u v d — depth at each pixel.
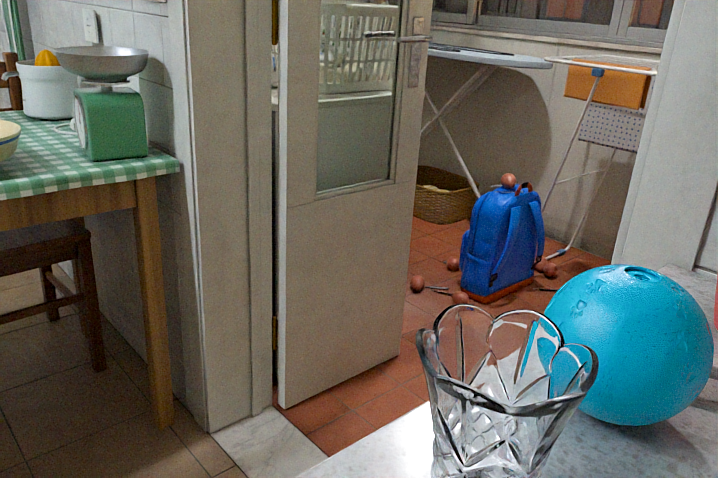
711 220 0.541
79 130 1.334
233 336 1.541
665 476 0.307
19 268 1.565
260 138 1.400
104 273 2.010
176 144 1.362
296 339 1.632
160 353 1.516
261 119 1.385
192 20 1.201
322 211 1.543
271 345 1.642
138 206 1.352
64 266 2.407
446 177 3.446
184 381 1.656
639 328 0.298
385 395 1.791
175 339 1.638
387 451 0.312
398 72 1.578
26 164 1.238
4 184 1.115
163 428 1.600
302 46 1.339
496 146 3.188
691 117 0.530
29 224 1.216
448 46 3.153
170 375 1.559
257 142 1.385
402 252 1.818
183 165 1.344
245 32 1.282
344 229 1.618
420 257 2.748
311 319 1.646
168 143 1.394
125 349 1.939
